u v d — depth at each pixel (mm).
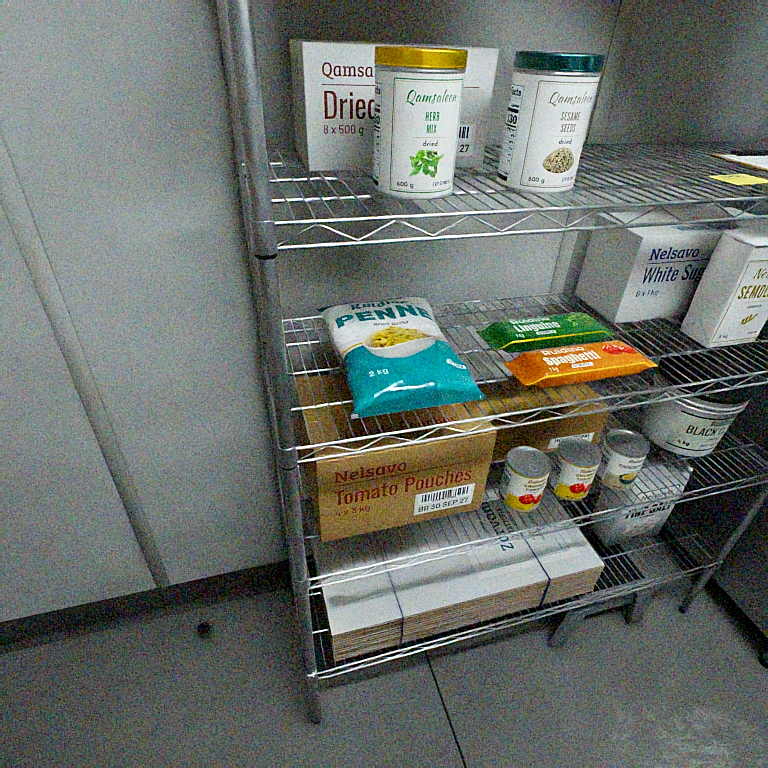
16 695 1448
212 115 910
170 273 1050
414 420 1052
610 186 804
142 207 964
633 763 1366
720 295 1049
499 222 1196
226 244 1048
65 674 1499
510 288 1316
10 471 1213
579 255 1317
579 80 647
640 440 1219
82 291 1022
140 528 1433
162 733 1384
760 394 1450
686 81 1125
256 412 1317
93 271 1006
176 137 914
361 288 1194
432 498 1098
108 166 910
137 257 1014
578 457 1162
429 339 919
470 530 1458
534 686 1519
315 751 1362
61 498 1301
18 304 1002
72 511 1334
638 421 1814
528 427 1261
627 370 971
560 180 721
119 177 925
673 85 1121
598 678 1544
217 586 1682
